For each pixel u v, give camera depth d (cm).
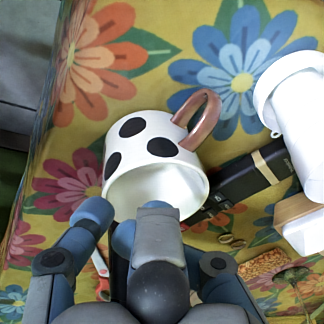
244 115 32.7
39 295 15.7
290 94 27.6
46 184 35.6
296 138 25.4
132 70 27.5
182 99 30.3
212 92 26.9
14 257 44.7
